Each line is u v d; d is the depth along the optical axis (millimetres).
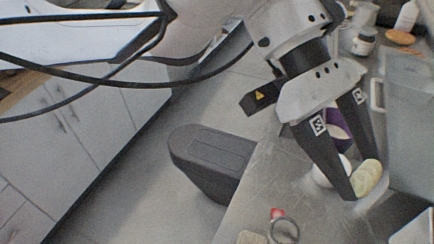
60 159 1236
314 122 252
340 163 261
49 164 1178
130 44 254
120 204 1544
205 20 235
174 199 1558
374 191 538
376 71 848
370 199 546
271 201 566
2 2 146
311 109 248
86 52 249
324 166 265
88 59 260
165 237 1390
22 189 1065
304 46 257
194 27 246
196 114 2113
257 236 507
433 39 1060
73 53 239
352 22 1204
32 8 187
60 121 1173
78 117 1230
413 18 1082
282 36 248
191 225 1436
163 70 1872
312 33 252
